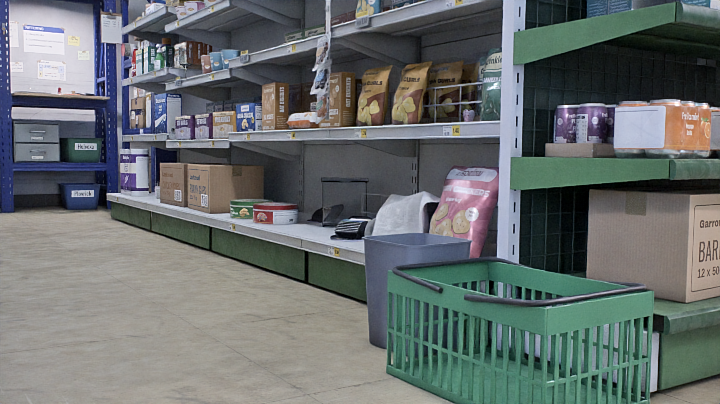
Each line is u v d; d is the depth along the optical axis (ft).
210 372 4.956
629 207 5.032
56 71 18.833
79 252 10.611
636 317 4.206
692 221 4.703
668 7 4.294
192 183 11.717
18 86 18.372
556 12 5.690
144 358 5.271
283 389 4.619
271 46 12.281
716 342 4.829
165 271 9.037
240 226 9.591
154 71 13.764
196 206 11.558
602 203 5.212
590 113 5.123
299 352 5.471
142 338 5.828
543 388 3.793
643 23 4.440
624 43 5.828
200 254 10.541
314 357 5.343
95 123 19.159
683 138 4.646
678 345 4.595
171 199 12.596
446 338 5.516
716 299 4.876
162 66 14.008
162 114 13.810
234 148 13.757
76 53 19.076
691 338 4.668
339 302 7.298
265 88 9.999
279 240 8.623
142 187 14.875
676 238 4.756
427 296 4.575
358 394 4.539
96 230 13.492
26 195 18.612
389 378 4.870
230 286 8.091
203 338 5.848
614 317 4.091
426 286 4.520
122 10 18.599
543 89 5.667
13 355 5.311
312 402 4.387
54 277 8.532
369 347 5.632
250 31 12.987
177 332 6.031
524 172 5.321
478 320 5.418
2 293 7.562
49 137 17.480
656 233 4.872
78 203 17.996
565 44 4.961
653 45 5.918
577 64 5.860
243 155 13.408
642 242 4.960
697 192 4.950
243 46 13.266
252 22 12.696
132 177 14.864
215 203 11.006
